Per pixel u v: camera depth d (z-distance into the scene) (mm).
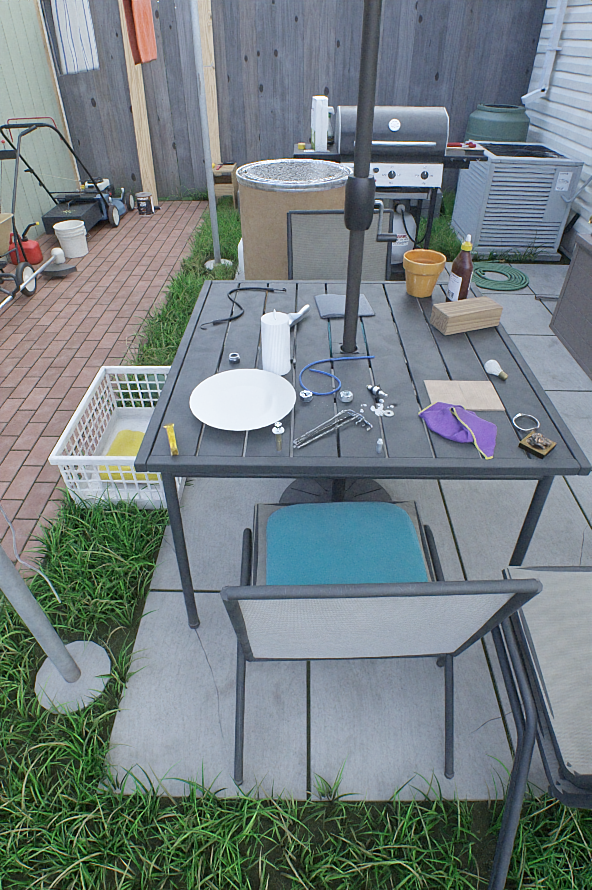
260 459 1080
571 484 2022
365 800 1191
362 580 1128
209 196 3520
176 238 4371
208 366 1372
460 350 1436
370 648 947
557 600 1059
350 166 2954
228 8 4279
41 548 1782
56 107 4642
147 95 4728
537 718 945
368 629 836
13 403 2471
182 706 1365
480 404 1227
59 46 1572
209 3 4236
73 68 1663
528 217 3792
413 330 1529
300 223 2063
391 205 3434
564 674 945
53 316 3213
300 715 1347
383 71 4575
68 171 4949
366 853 1083
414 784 1215
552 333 3015
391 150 2934
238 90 4699
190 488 2016
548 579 1096
